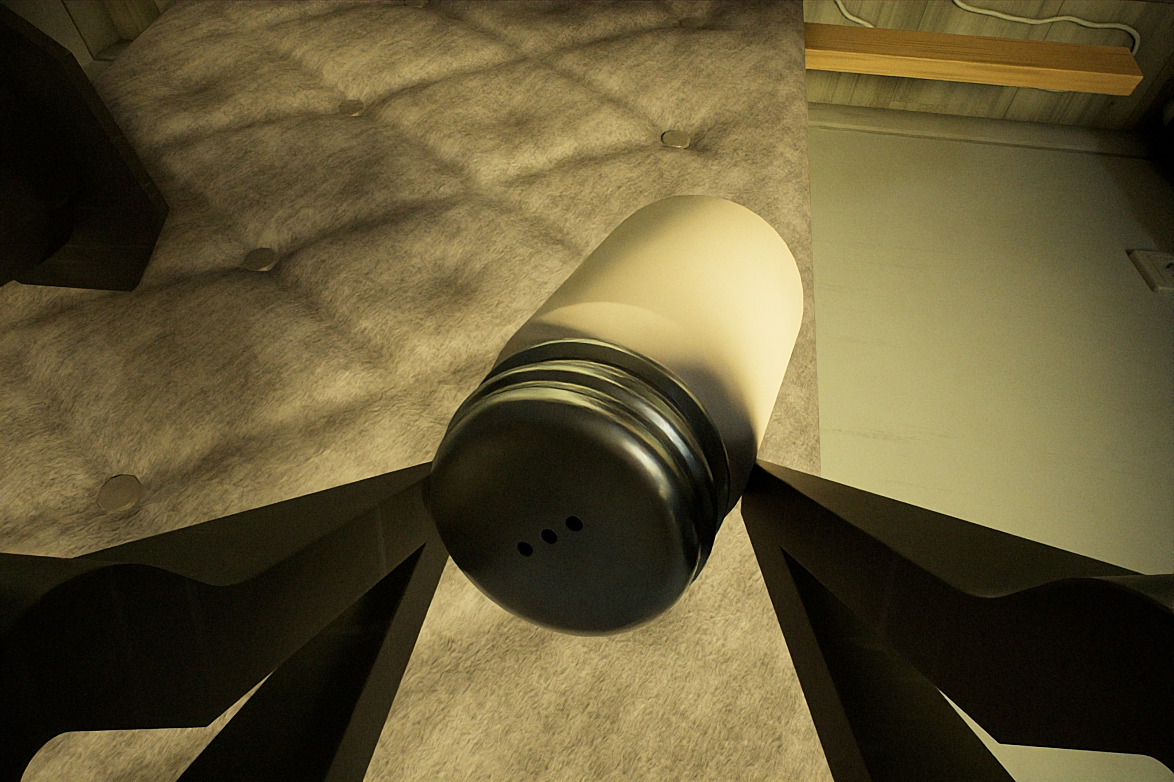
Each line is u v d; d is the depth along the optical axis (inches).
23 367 16.84
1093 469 23.82
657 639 12.89
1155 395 26.41
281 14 26.25
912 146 40.30
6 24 11.25
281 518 2.68
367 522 2.82
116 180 13.52
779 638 12.80
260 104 22.71
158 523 14.43
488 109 22.87
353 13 25.93
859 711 2.75
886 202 35.85
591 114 22.21
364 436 15.35
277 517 2.69
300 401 16.01
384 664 3.06
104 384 16.19
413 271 18.49
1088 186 37.49
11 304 17.79
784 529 3.42
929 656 2.14
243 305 17.59
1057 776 17.05
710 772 11.56
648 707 12.14
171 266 18.68
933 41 30.29
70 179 13.55
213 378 16.26
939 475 23.49
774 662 12.56
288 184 20.31
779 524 3.49
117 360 16.59
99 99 12.45
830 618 3.12
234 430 15.65
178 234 19.13
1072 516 22.44
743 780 11.49
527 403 2.85
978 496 22.92
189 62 24.26
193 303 17.64
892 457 24.00
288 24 25.51
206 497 14.51
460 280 18.57
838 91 42.45
